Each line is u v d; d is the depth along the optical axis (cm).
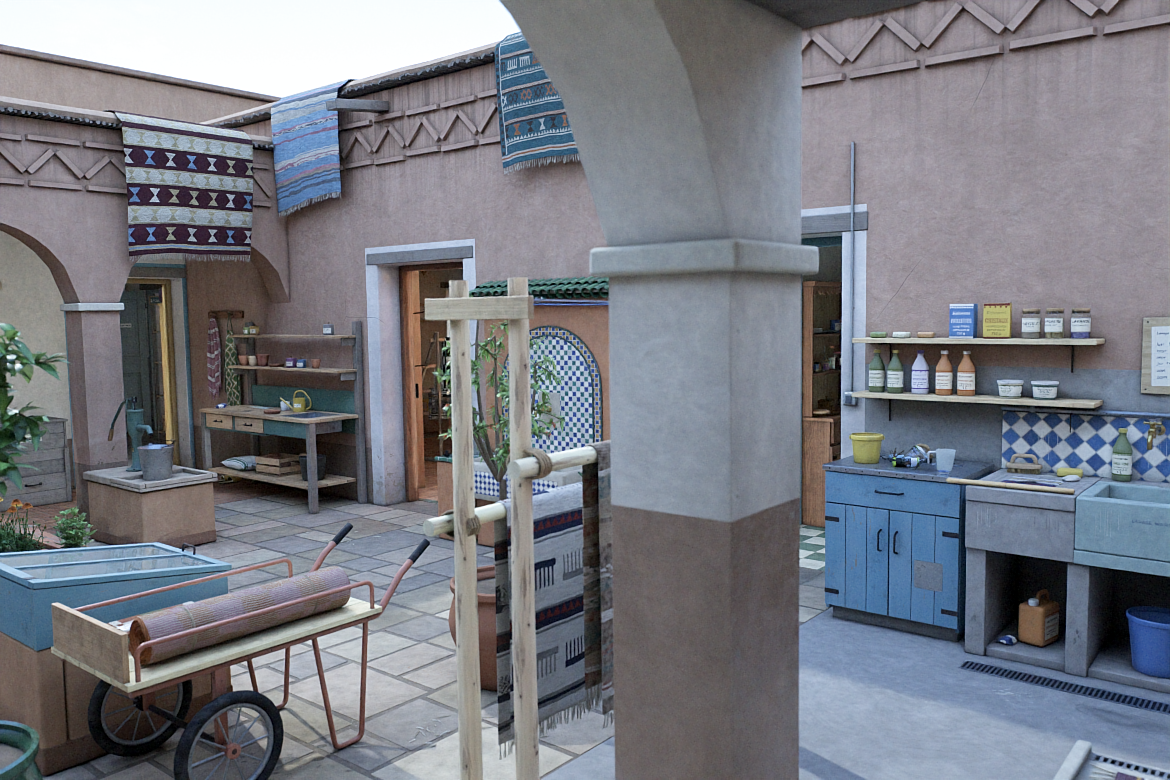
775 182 191.7
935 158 498.7
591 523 272.5
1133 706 386.3
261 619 334.0
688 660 192.0
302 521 761.4
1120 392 451.5
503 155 678.0
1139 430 446.4
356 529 730.2
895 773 334.3
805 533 694.4
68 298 750.3
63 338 912.5
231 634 326.4
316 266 856.0
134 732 355.3
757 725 195.0
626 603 201.2
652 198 184.1
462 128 723.2
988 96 479.7
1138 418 446.3
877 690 407.1
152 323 1278.3
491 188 708.3
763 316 189.9
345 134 815.0
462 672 269.0
